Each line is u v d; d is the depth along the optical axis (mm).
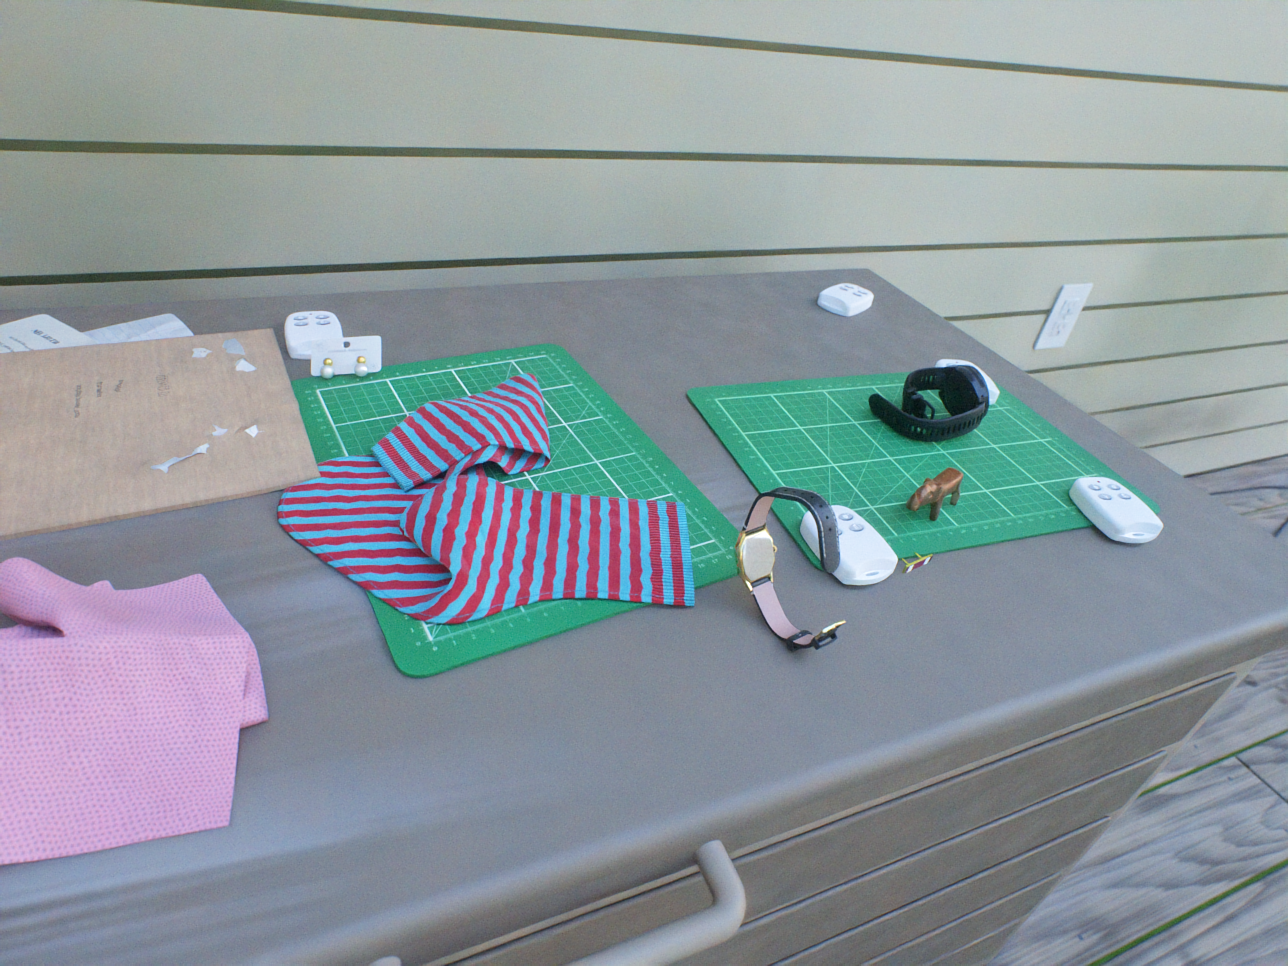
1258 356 1618
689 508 506
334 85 697
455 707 367
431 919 298
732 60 823
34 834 292
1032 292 1226
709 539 484
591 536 469
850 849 453
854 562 461
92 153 658
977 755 413
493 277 864
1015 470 593
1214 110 1143
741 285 831
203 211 716
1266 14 1072
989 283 1176
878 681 412
